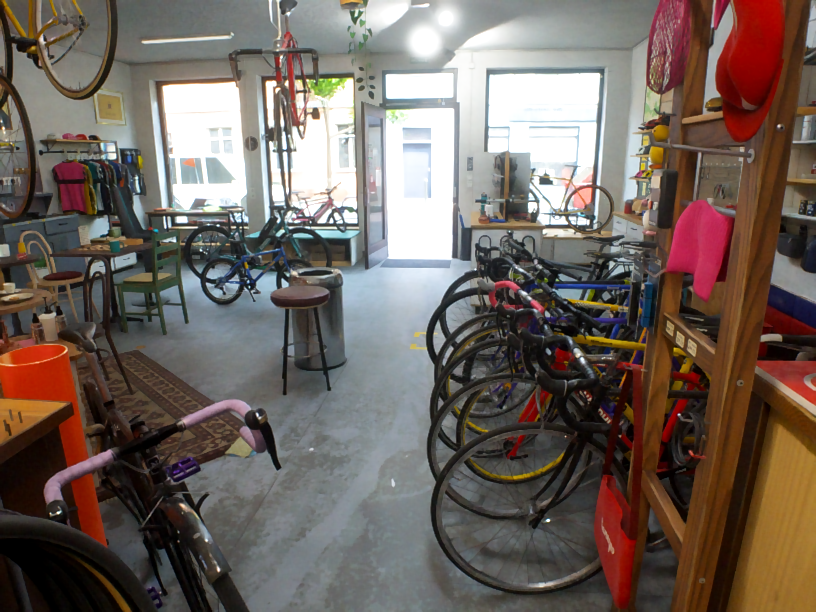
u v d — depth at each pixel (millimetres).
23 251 4462
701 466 959
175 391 3566
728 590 1018
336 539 2162
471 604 1831
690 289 4215
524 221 5325
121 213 5467
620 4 5264
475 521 2266
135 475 1730
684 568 1012
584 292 3872
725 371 880
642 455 1226
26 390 1294
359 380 3750
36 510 1140
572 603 1826
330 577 1959
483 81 7663
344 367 3988
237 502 2400
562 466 1766
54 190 6742
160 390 3582
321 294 3439
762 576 908
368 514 2318
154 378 3783
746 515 971
